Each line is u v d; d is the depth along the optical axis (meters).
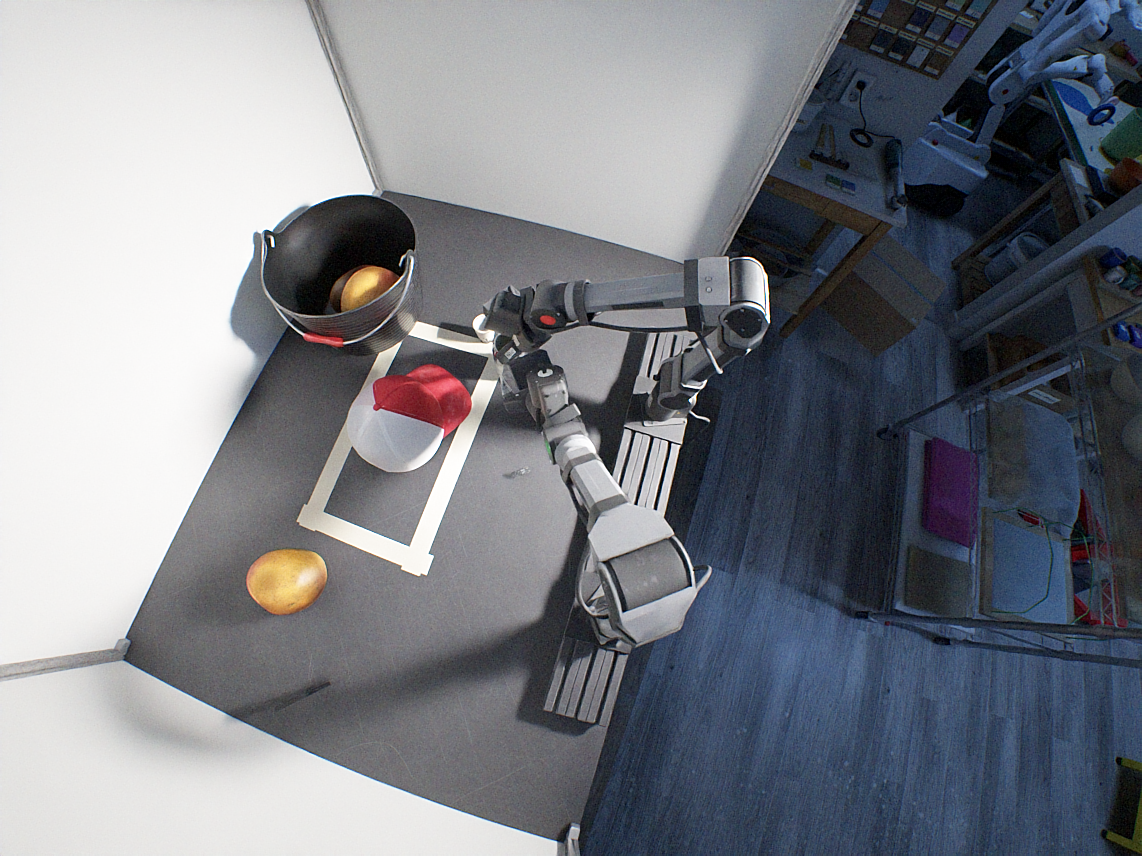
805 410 1.992
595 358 1.019
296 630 0.769
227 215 0.733
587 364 1.013
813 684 1.553
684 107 0.753
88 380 0.570
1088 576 1.658
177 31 0.526
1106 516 0.866
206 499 0.845
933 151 2.339
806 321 2.184
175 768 0.510
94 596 0.652
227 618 0.764
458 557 0.844
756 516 1.796
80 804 0.388
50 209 0.459
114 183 0.524
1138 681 1.575
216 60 0.599
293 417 0.925
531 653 0.787
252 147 0.731
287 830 0.487
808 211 1.978
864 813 1.377
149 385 0.678
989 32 1.111
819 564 1.732
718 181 0.879
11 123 0.393
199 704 0.692
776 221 2.106
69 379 0.542
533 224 1.160
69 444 0.563
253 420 0.916
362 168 1.079
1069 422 1.352
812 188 1.359
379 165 1.102
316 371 0.969
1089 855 1.313
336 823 0.537
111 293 0.570
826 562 1.736
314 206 0.866
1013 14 1.049
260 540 0.825
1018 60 1.888
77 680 0.593
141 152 0.544
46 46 0.397
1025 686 1.561
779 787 1.410
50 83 0.414
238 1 0.591
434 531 0.859
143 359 0.654
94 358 0.571
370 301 0.837
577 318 0.630
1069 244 1.568
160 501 0.759
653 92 0.745
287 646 0.756
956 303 2.335
